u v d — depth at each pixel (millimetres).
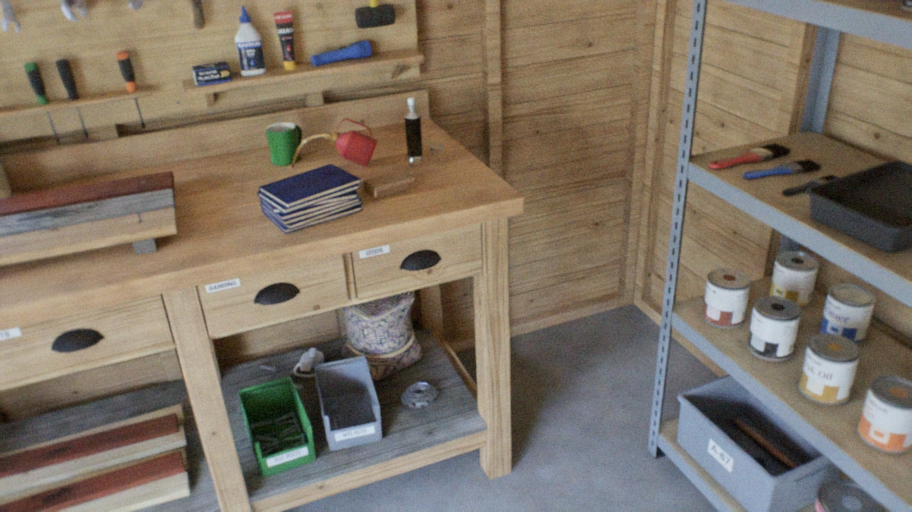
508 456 2221
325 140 2190
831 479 1964
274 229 1701
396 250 1770
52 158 1960
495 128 2452
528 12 2369
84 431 2143
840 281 2072
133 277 1536
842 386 1656
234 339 2472
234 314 1682
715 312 1945
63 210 1711
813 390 1686
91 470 2025
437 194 1832
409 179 1854
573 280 2922
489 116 2425
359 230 1681
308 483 1982
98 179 2002
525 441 2373
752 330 1841
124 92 1931
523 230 2727
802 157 1826
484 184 1873
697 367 2661
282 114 2143
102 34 1885
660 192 2774
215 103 2065
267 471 1984
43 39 1839
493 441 2170
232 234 1688
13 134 1905
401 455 2065
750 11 2162
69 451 2044
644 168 2756
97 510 1883
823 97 1924
